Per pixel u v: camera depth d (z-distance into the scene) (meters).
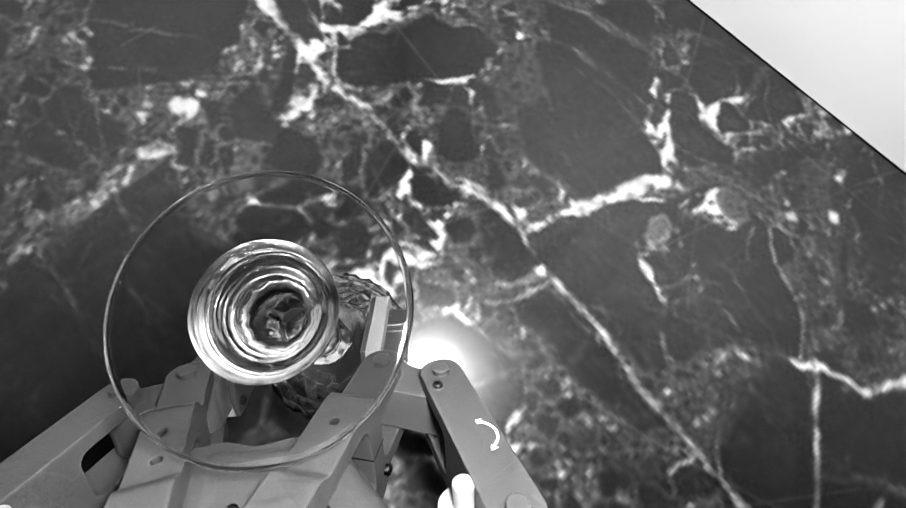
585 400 0.263
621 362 0.269
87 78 0.303
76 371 0.255
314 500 0.095
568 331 0.273
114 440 0.139
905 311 0.286
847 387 0.272
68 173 0.285
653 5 0.340
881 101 0.294
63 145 0.290
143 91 0.302
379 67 0.315
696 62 0.328
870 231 0.299
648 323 0.276
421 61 0.318
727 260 0.289
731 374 0.270
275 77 0.309
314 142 0.298
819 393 0.270
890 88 0.286
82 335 0.260
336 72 0.313
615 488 0.251
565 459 0.254
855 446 0.263
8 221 0.275
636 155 0.306
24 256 0.270
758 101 0.322
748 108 0.320
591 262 0.285
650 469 0.255
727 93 0.322
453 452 0.117
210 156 0.292
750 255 0.291
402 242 0.283
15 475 0.112
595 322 0.275
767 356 0.274
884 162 0.313
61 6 0.316
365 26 0.324
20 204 0.278
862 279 0.290
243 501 0.104
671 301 0.281
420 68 0.316
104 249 0.273
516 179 0.298
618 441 0.258
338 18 0.324
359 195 0.290
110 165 0.287
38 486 0.113
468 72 0.317
